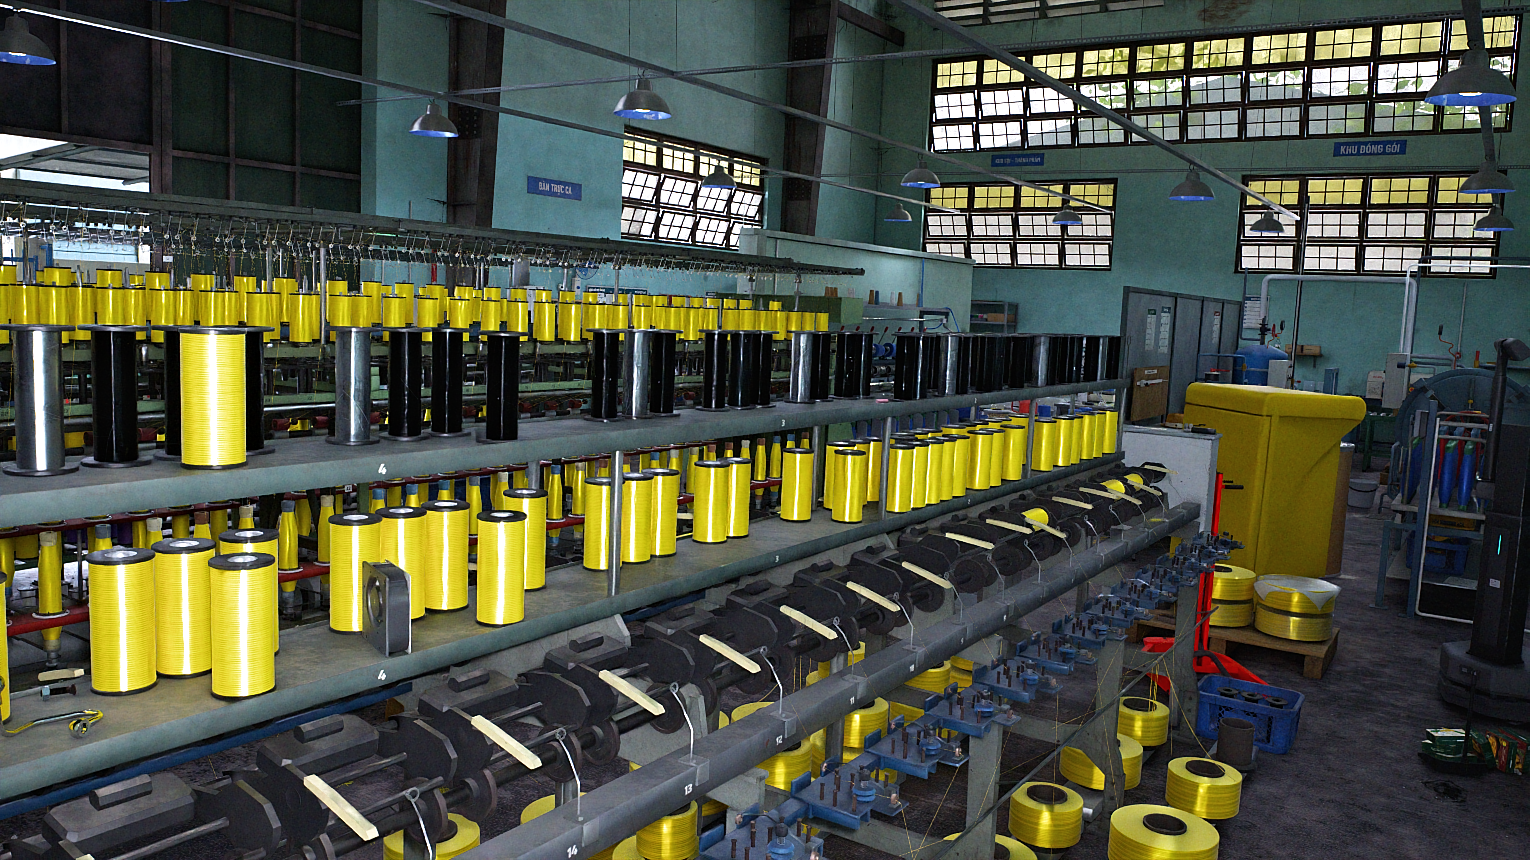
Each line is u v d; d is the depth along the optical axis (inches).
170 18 377.01
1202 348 425.67
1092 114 688.08
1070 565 129.04
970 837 110.23
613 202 553.17
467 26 460.26
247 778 55.24
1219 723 164.73
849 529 107.54
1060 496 143.94
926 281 506.91
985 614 107.49
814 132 664.57
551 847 58.99
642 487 90.20
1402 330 407.41
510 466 243.78
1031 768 165.00
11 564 161.67
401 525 71.11
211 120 394.60
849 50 723.89
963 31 243.96
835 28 655.89
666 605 123.06
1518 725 190.45
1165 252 666.19
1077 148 691.74
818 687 84.83
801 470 110.86
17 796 65.07
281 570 165.33
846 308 287.60
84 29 356.59
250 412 62.07
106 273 150.30
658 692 73.28
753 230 389.63
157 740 52.82
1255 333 641.05
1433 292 589.53
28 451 52.81
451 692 65.64
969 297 547.77
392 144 443.28
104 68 362.94
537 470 83.98
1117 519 159.97
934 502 124.52
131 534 188.05
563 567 88.45
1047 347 151.09
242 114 403.92
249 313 154.00
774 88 658.12
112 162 478.87
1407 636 244.48
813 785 77.07
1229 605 225.57
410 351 70.60
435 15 453.99
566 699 67.45
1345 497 300.07
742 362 101.27
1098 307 691.11
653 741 78.85
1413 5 585.07
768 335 104.11
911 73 750.80
